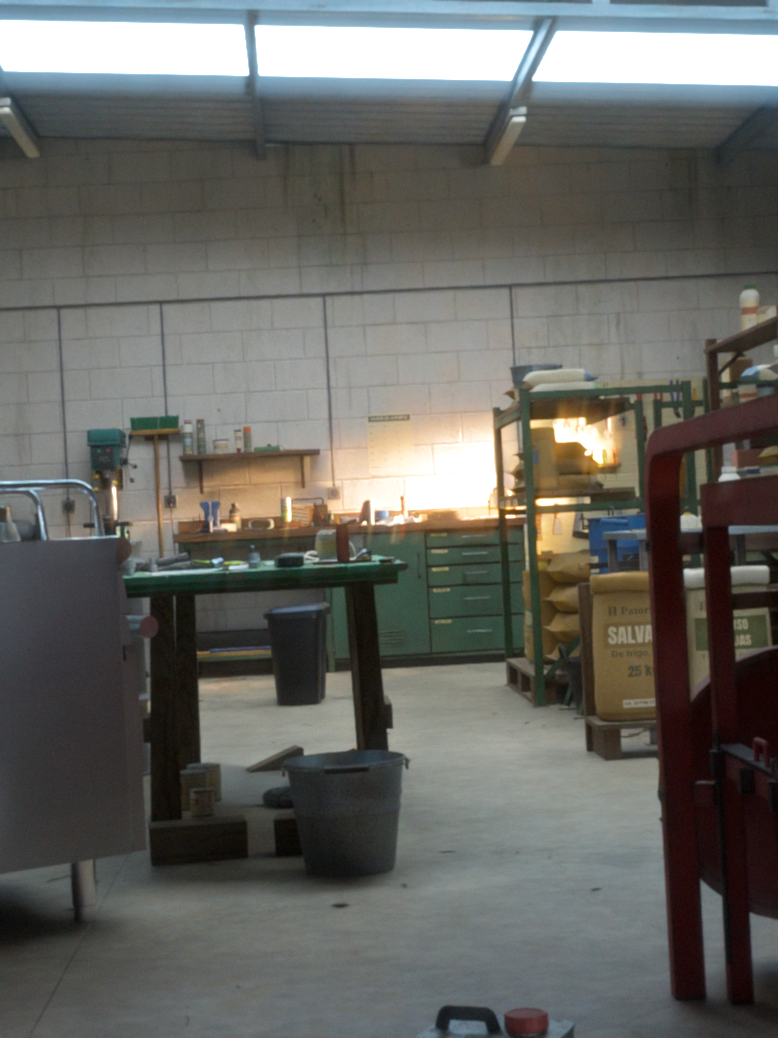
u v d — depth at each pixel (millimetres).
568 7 7855
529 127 11896
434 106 11338
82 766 4229
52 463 12246
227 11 7835
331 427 12308
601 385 12373
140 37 9826
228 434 12295
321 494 12319
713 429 2779
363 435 12335
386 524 11674
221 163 12310
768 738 3609
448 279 12369
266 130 12036
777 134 12055
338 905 4315
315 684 9529
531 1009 2045
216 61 10311
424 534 11708
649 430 12385
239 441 12047
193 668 6421
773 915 3580
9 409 12234
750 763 3018
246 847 5044
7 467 12232
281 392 12314
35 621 4175
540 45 9400
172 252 12290
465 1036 2031
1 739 4117
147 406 12273
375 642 5373
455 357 12367
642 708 6705
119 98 11247
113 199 12276
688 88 10836
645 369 12422
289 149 12332
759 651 3601
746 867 3274
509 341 12384
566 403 8837
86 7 7792
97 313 12265
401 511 12234
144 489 12270
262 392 12311
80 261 12263
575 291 12410
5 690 4126
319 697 9575
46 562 4196
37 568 4182
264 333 12312
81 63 10419
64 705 4209
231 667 12283
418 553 11681
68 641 4220
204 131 12097
